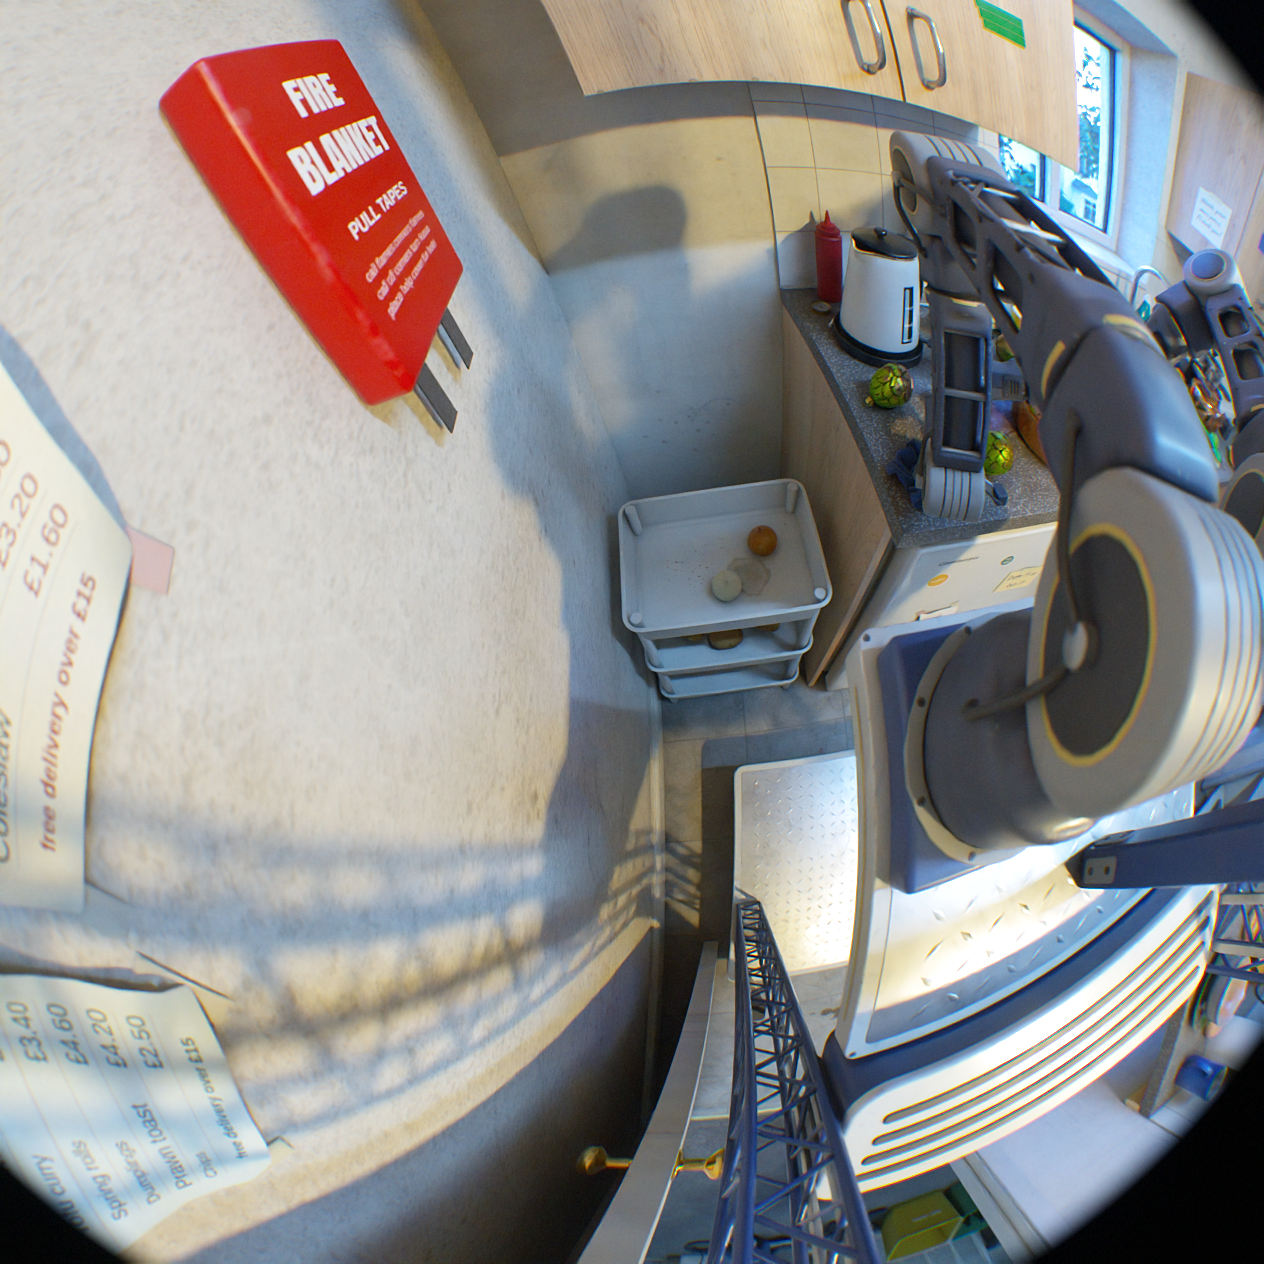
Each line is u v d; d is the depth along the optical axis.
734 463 1.339
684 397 1.133
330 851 0.193
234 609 0.174
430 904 0.257
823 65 0.225
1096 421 0.080
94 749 0.086
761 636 1.121
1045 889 0.131
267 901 0.140
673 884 1.135
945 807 0.168
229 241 0.153
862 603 0.875
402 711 0.287
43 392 0.068
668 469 1.373
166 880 0.094
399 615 0.302
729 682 1.332
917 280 0.514
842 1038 0.149
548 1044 0.332
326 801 0.203
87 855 0.062
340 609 0.247
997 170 0.126
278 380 0.207
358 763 0.235
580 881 0.548
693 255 0.791
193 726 0.138
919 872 0.169
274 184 0.137
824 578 0.814
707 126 0.532
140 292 0.106
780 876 0.922
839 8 0.124
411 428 0.341
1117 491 0.065
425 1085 0.153
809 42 0.197
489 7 0.296
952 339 0.294
